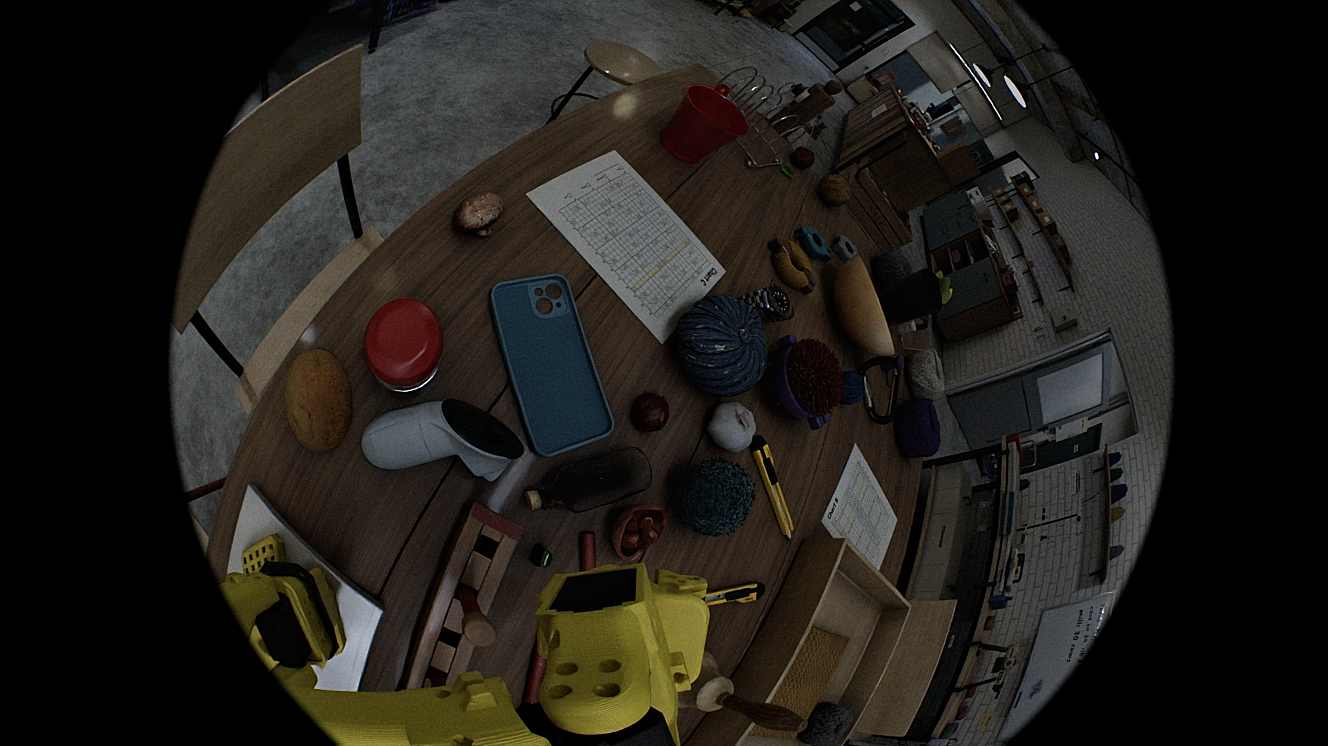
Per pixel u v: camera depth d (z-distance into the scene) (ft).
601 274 1.258
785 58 11.693
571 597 0.315
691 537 1.191
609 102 1.521
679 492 1.104
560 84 4.604
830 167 9.079
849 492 1.712
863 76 15.310
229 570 0.264
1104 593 1.823
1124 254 4.029
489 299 1.013
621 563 1.041
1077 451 9.163
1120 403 6.038
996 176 13.069
